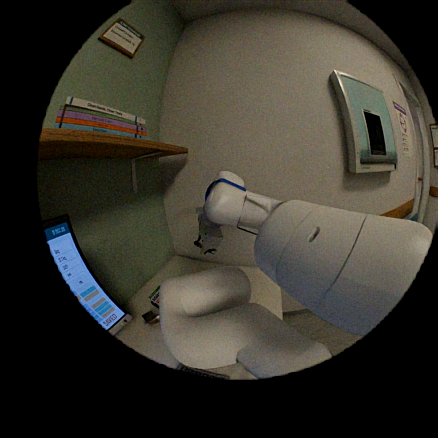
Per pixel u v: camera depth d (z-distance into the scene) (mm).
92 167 212
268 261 79
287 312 534
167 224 602
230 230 544
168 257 544
